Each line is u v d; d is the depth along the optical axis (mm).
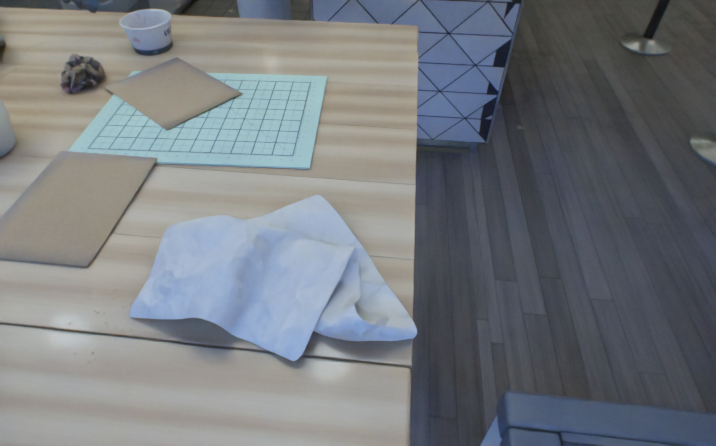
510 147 2349
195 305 368
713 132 2391
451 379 1478
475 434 1358
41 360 378
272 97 661
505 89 2755
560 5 3671
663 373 1489
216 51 772
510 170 2218
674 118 2529
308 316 381
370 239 471
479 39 1916
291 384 363
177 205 508
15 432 338
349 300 388
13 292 426
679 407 1412
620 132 2437
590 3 3698
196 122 617
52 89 686
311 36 811
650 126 2475
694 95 2698
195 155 566
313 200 483
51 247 461
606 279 1757
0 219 488
